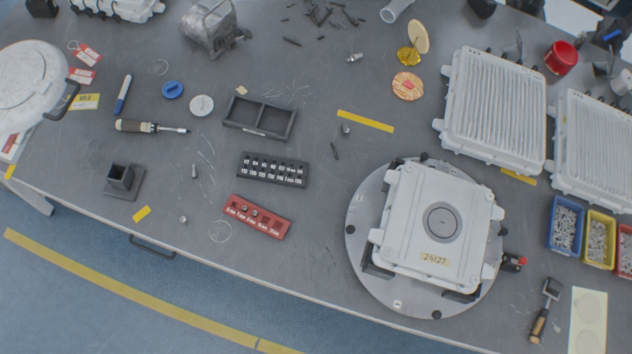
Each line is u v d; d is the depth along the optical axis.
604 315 1.018
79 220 1.844
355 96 1.219
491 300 1.017
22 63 0.711
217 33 1.155
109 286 1.742
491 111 1.124
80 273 1.749
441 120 1.189
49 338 1.618
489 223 1.070
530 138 1.103
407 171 1.003
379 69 1.266
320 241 1.044
